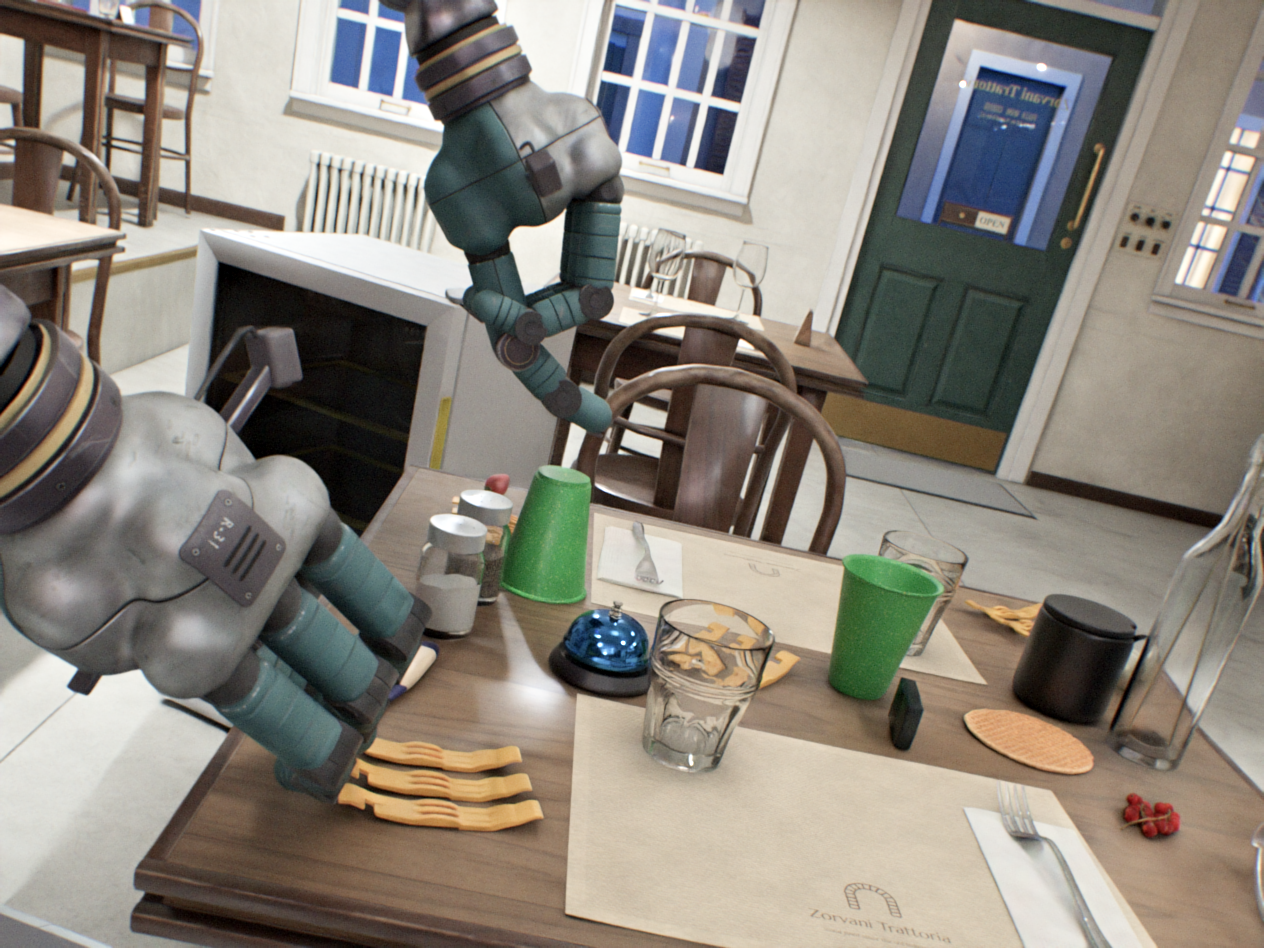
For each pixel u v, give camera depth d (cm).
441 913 61.0
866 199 550.6
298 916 59.6
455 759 74.8
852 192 548.2
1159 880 81.2
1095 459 587.1
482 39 84.8
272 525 49.7
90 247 224.1
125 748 204.2
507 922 61.5
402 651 59.1
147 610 48.7
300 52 542.0
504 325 90.8
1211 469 585.1
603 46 543.5
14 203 271.7
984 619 126.3
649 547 117.2
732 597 115.2
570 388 96.6
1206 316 557.9
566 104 88.9
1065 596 107.0
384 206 552.0
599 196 88.8
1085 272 554.1
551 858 67.7
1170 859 84.4
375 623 57.6
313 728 54.8
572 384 96.5
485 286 92.7
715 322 224.1
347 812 67.5
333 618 54.8
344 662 55.9
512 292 93.1
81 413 45.5
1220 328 559.4
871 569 100.9
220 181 566.5
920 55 531.0
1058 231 553.8
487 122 86.3
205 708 216.2
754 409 171.5
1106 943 70.1
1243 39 516.9
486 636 94.1
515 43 87.5
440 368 177.7
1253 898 81.7
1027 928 71.3
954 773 89.5
